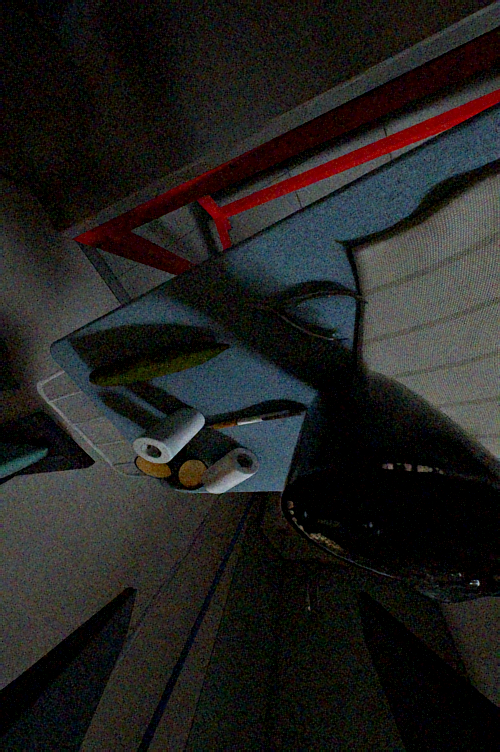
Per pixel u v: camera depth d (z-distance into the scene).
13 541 0.483
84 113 0.176
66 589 0.526
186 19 0.140
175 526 0.854
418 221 0.130
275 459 0.265
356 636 1.027
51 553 0.527
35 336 0.676
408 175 0.124
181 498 0.931
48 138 0.191
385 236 0.138
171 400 0.260
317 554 1.333
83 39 0.156
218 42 0.141
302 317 0.176
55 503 0.568
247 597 1.044
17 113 0.188
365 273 0.149
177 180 0.189
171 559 0.788
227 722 0.736
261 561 1.252
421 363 0.170
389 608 1.082
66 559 0.546
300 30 0.131
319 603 1.148
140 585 0.669
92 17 0.149
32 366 0.639
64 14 0.146
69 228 0.226
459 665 0.863
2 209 0.734
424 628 0.984
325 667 0.968
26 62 0.170
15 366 0.604
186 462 0.283
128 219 0.232
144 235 0.960
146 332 0.221
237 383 0.224
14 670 0.423
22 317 0.664
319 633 1.077
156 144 0.174
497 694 0.543
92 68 0.162
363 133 0.659
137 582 0.665
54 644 0.478
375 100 0.153
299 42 0.133
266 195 0.687
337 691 0.897
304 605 1.201
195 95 0.156
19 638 0.442
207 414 0.256
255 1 0.130
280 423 0.235
